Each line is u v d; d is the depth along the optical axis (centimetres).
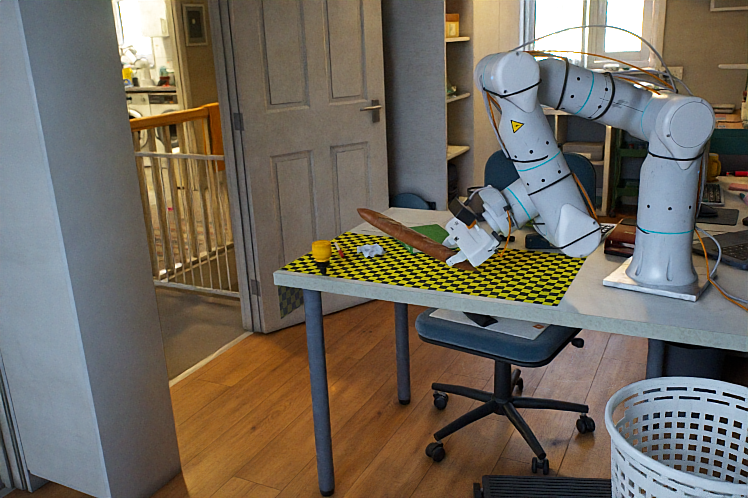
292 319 329.4
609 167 484.6
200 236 491.4
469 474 213.9
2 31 162.0
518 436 232.6
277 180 308.9
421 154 357.5
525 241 194.6
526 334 203.0
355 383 273.5
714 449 154.9
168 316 350.4
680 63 477.2
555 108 155.2
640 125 156.1
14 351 197.8
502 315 155.7
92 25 175.4
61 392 193.0
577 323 148.1
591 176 219.3
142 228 197.4
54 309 183.6
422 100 348.7
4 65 165.1
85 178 177.9
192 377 284.9
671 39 475.5
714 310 145.5
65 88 169.9
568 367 278.0
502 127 147.9
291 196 314.7
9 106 168.5
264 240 311.0
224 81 292.4
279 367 289.9
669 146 147.9
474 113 385.4
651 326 141.0
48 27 164.1
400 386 253.6
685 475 121.0
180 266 419.7
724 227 203.0
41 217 175.1
